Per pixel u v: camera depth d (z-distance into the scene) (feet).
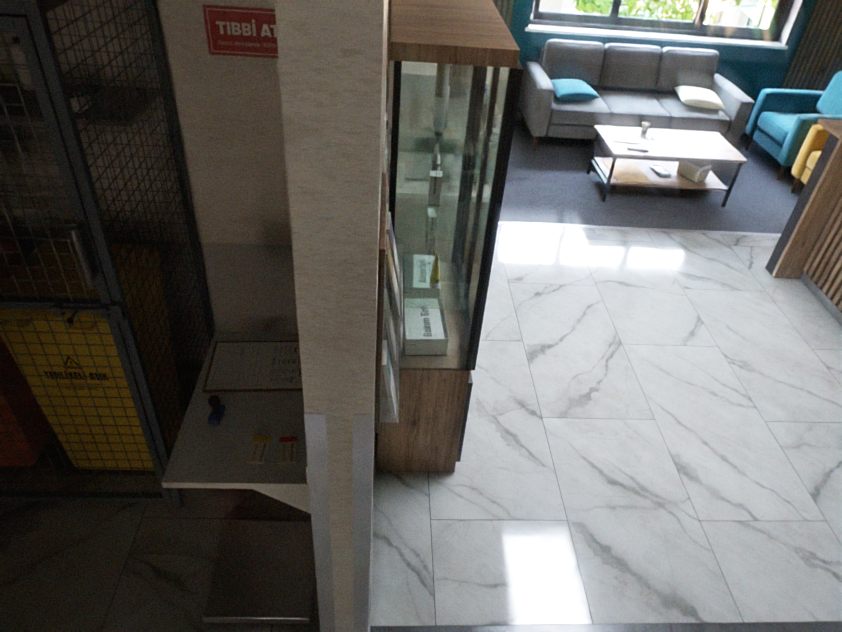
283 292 9.713
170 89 7.592
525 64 19.923
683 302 13.372
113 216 8.778
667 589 8.131
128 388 7.199
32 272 7.538
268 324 10.095
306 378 4.230
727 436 10.364
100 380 7.091
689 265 14.595
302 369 4.178
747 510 9.211
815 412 10.970
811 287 14.070
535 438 10.028
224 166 8.385
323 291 3.786
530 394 10.816
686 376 11.483
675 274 14.238
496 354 11.587
